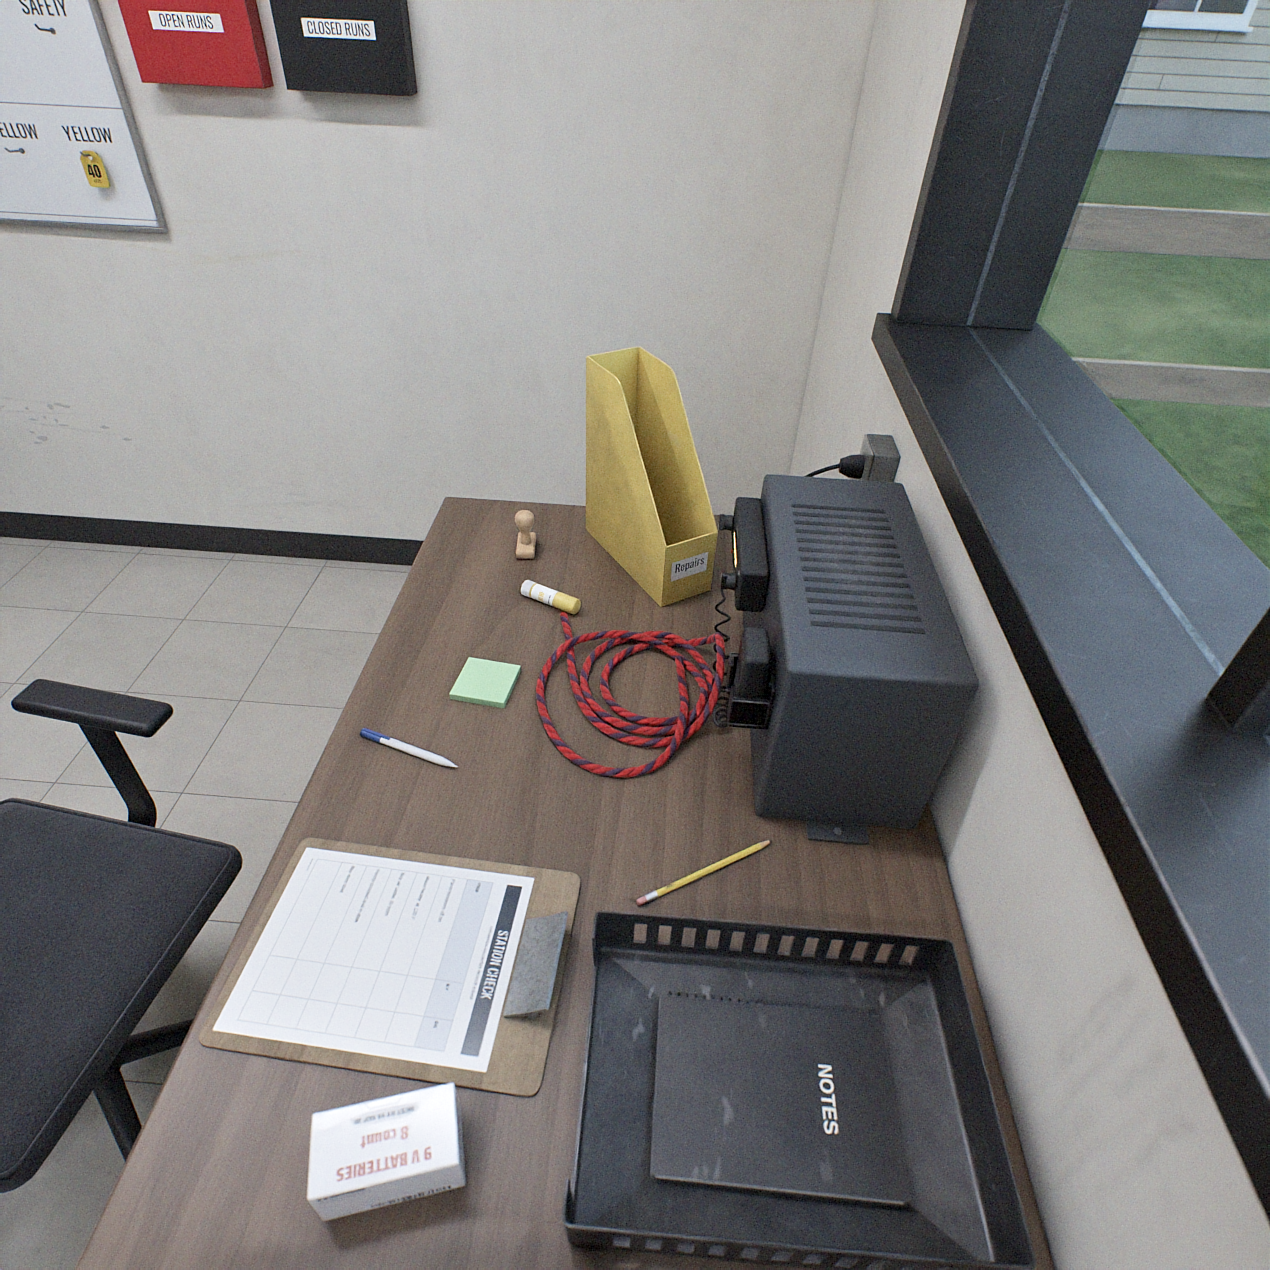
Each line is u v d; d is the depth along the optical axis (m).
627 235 1.897
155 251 1.999
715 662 1.087
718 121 1.736
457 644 1.160
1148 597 0.721
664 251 1.914
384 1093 0.701
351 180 1.863
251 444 2.333
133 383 2.235
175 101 1.785
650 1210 0.639
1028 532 0.798
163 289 2.059
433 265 1.972
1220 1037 0.436
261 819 1.810
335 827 0.911
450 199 1.874
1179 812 0.535
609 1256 0.619
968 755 0.875
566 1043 0.739
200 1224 0.625
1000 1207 0.624
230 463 2.380
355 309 2.057
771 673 0.870
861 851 0.911
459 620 1.201
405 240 1.940
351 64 1.673
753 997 0.774
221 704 2.078
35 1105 0.943
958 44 1.057
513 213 1.884
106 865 1.178
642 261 1.932
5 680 2.117
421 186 1.860
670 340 2.050
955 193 1.143
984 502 0.841
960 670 0.794
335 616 2.367
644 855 0.897
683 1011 0.750
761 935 0.828
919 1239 0.631
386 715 1.047
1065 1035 0.643
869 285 1.485
